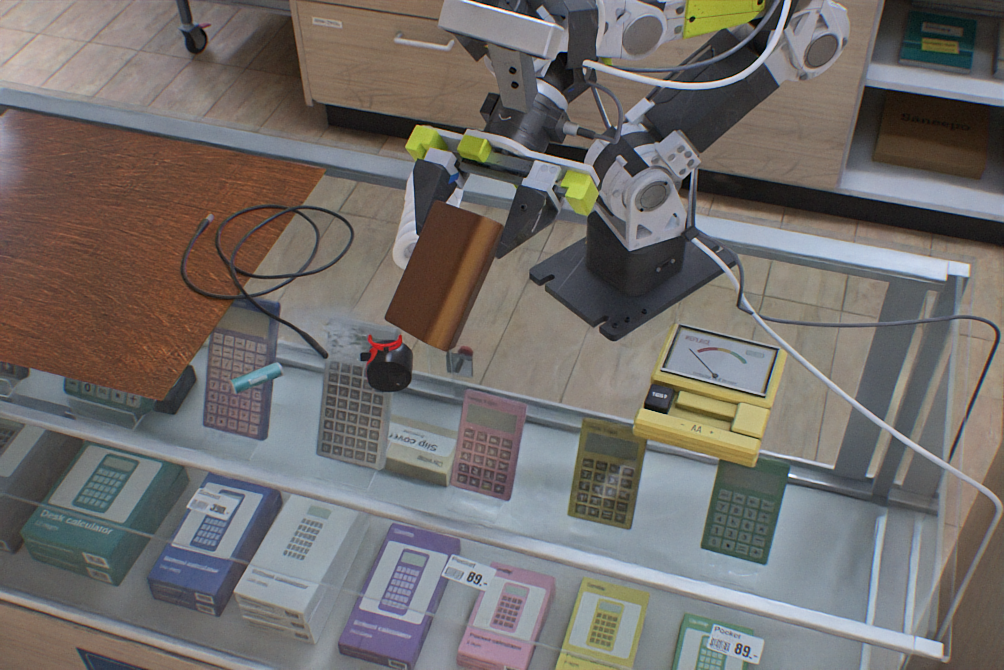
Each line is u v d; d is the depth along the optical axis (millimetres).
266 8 3084
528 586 1347
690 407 1045
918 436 2259
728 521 1169
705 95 1065
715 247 1218
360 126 3004
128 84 3195
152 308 1178
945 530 2102
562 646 1273
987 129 2729
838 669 1305
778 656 1317
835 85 2434
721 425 1037
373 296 2570
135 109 3107
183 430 1572
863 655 1115
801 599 1369
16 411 1104
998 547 1262
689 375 1053
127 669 1424
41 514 1399
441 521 995
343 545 1360
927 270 1218
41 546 1390
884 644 906
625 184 1077
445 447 1504
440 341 888
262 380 1093
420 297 917
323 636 1346
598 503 1203
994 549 1279
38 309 1180
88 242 1253
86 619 1373
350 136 3001
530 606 1328
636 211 1091
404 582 1368
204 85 3184
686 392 1055
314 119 3058
